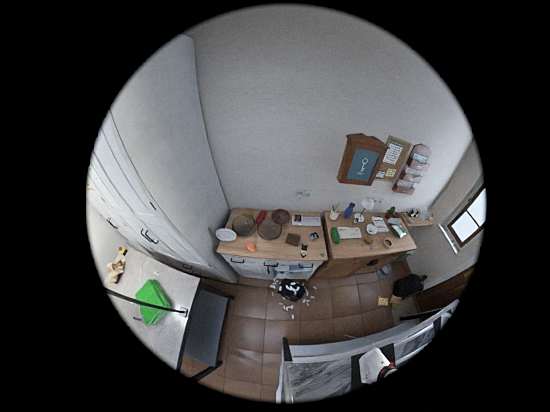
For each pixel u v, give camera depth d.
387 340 0.386
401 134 0.678
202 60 0.413
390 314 1.046
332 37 0.342
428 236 1.181
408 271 1.413
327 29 0.310
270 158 0.910
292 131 0.769
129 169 0.273
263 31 0.335
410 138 0.680
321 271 1.215
